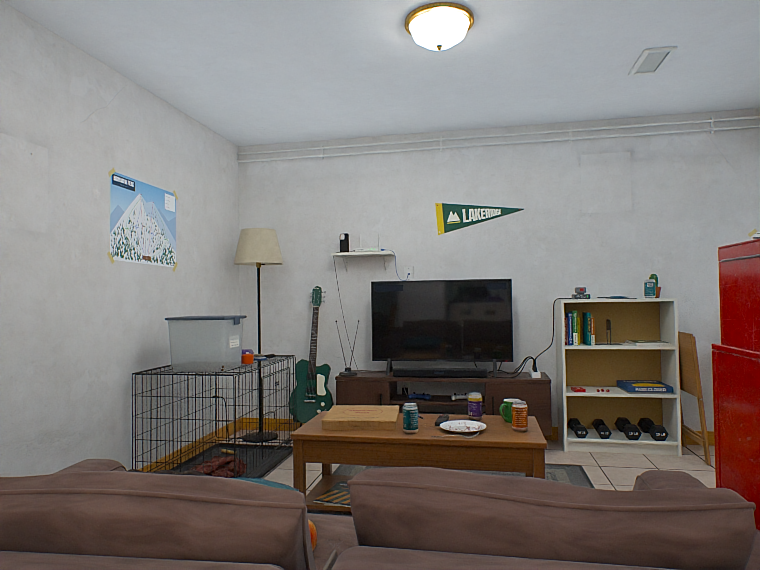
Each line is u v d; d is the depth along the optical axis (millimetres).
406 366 3970
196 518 788
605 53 2715
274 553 774
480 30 2461
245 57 2699
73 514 804
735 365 1295
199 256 3640
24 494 852
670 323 3433
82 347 2557
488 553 775
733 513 744
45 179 2358
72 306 2499
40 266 2322
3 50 2161
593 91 3221
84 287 2577
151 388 2994
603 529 763
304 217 4144
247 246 3818
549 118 3701
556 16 2347
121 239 2849
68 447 2458
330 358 4082
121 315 2839
